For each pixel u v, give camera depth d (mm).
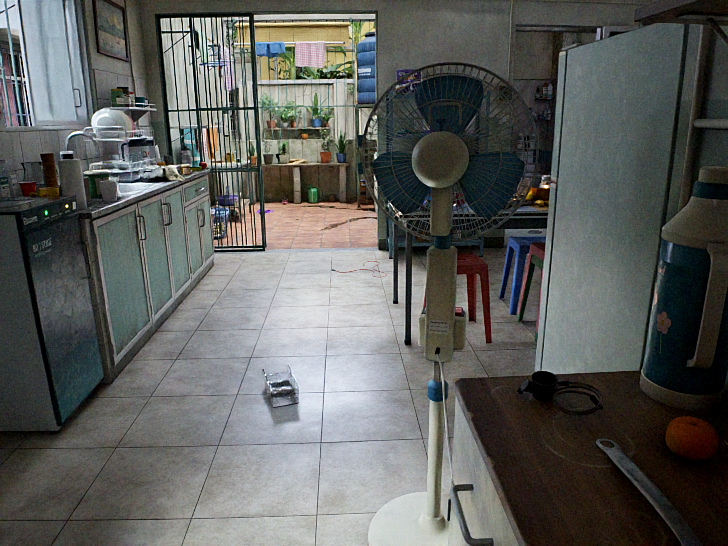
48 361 1973
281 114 9297
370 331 3122
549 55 7911
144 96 4470
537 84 8012
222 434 2094
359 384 2492
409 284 2835
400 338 3017
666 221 993
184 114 5672
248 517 1643
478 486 742
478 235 1314
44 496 1721
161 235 3225
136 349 2825
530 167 8145
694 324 743
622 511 573
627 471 617
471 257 2996
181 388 2461
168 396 2390
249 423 2170
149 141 3946
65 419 2080
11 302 1899
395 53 4601
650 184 1076
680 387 773
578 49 1384
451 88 1238
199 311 3479
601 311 1304
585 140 1366
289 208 7624
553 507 583
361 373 2601
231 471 1865
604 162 1269
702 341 703
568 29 5771
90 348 2317
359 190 7578
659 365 793
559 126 1529
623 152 1179
